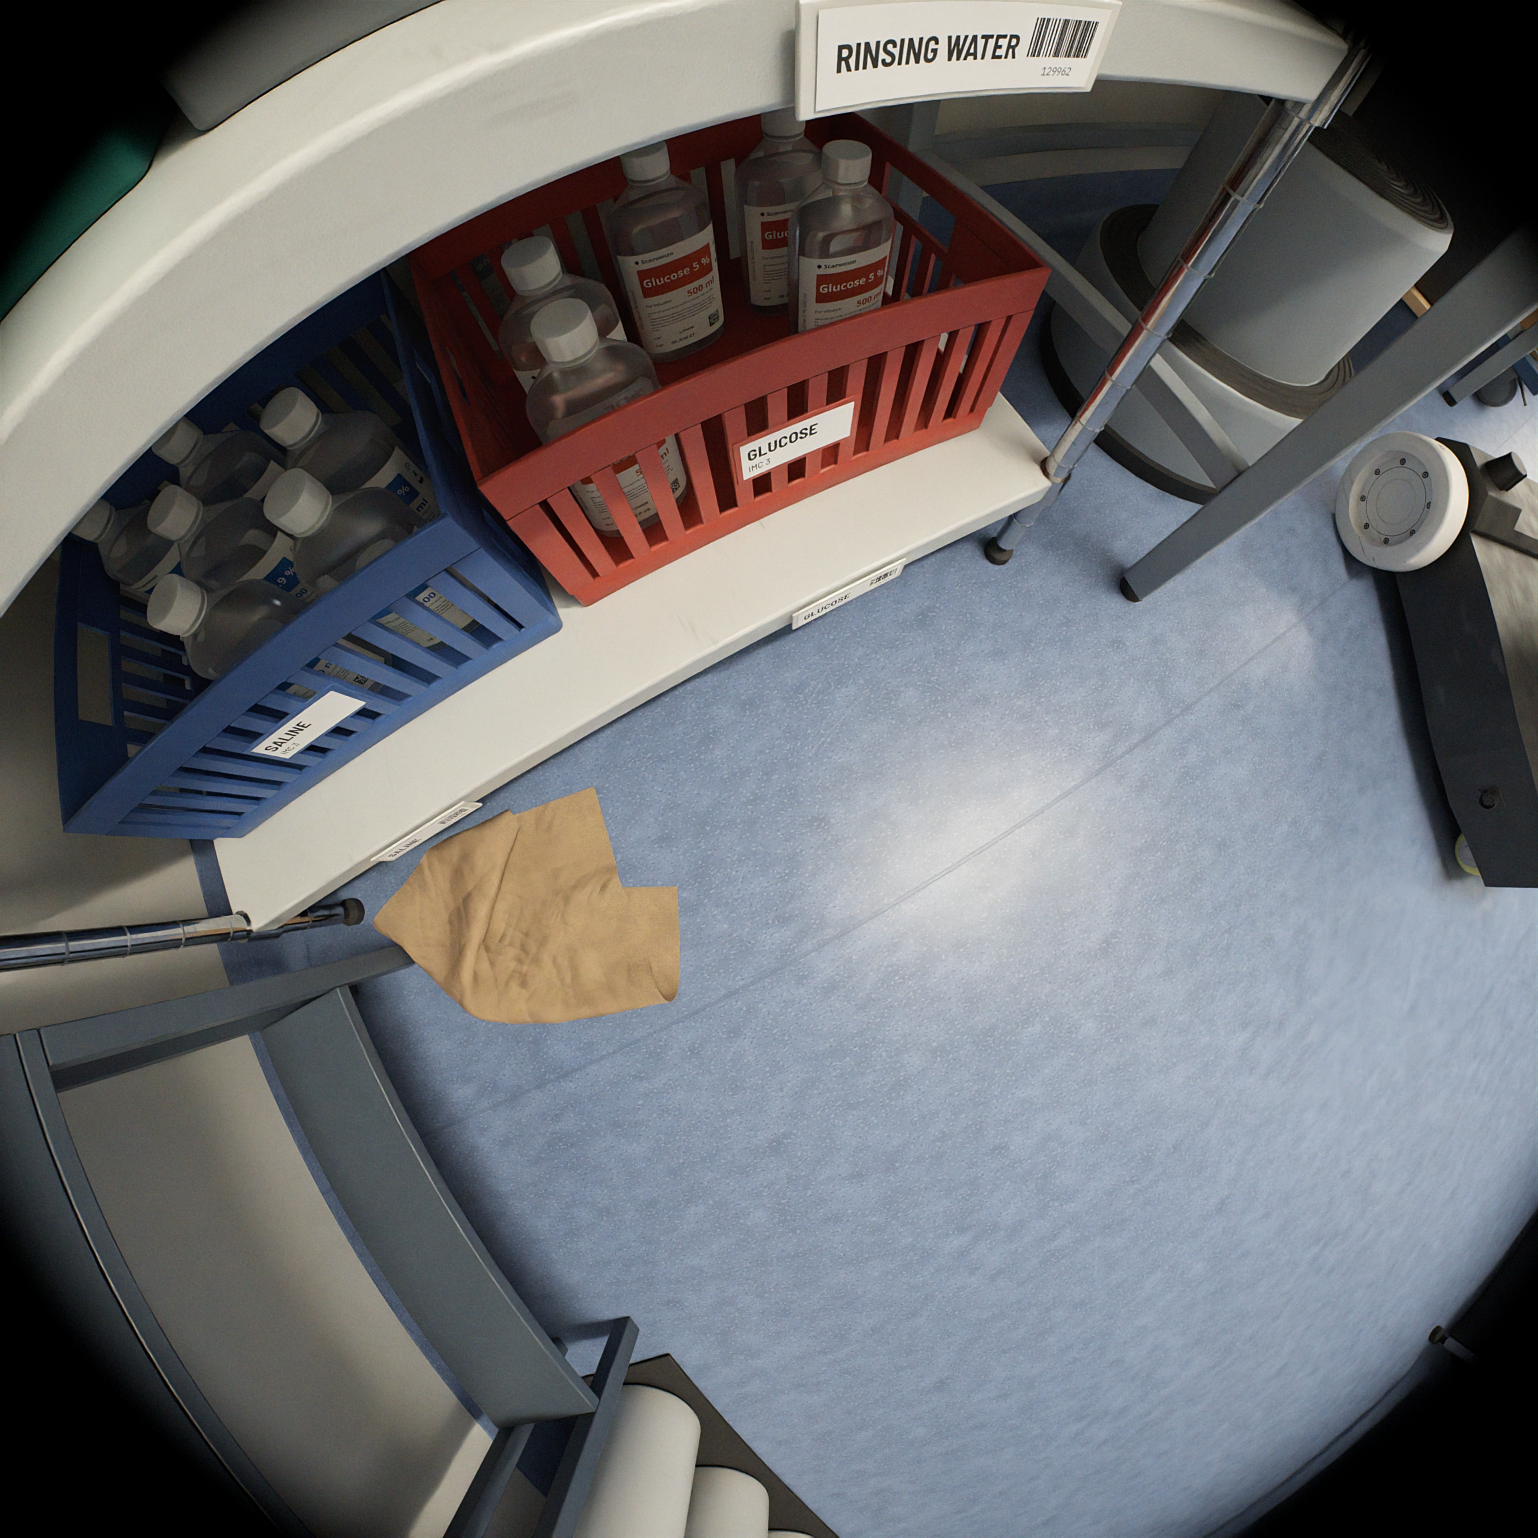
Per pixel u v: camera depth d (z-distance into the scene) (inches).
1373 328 27.04
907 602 23.04
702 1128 19.78
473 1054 20.28
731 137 12.79
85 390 2.35
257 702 10.76
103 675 15.69
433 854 21.06
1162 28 3.18
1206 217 7.41
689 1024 20.48
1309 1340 16.26
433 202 3.07
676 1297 18.43
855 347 11.33
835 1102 19.89
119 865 14.04
